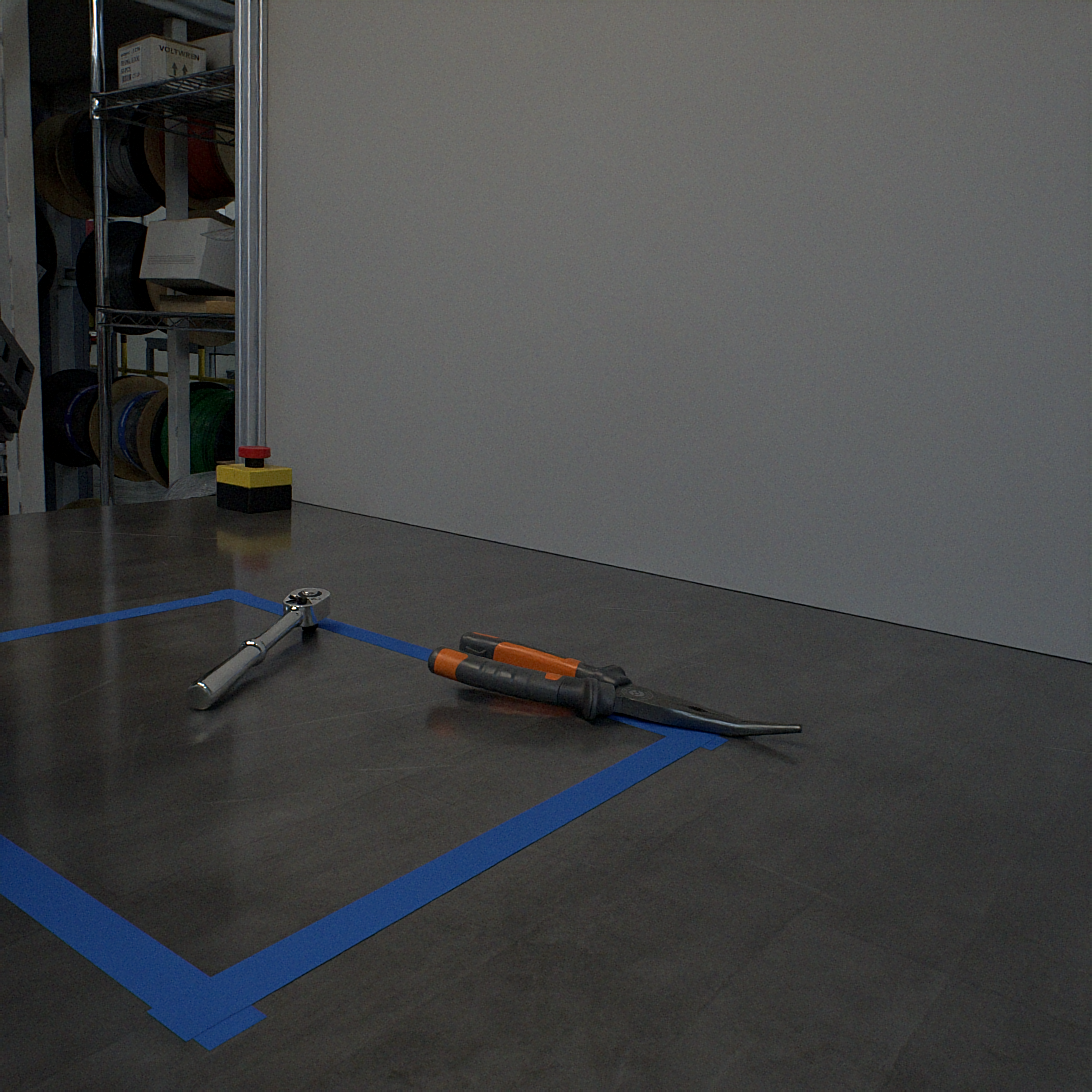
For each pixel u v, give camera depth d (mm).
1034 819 521
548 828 479
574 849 461
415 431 1234
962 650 831
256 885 416
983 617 860
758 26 918
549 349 1099
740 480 981
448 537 1190
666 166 989
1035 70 789
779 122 916
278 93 1311
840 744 609
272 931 384
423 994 352
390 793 507
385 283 1236
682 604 932
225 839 452
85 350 3426
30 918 384
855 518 917
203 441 2450
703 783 541
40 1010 333
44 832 449
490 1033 334
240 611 823
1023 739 635
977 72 814
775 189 926
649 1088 313
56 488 3172
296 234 1322
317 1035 329
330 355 1310
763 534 973
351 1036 329
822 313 913
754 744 601
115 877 416
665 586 1001
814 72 892
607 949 385
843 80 878
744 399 968
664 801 516
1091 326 786
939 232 845
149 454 2633
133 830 455
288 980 355
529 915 405
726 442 985
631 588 984
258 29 1303
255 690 643
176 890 409
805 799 529
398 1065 317
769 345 947
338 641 757
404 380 1235
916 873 457
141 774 513
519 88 1083
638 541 1059
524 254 1105
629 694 630
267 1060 316
